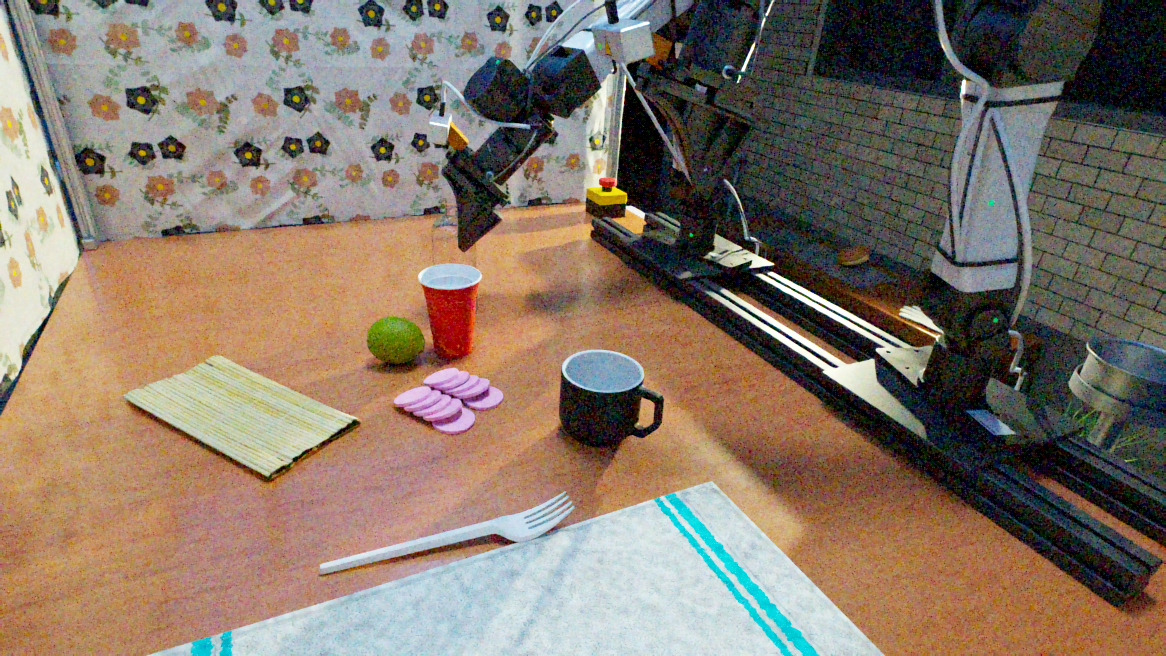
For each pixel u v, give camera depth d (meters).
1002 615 0.524
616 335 0.926
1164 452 1.642
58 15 0.982
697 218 1.069
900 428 0.683
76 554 0.528
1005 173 0.588
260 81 1.139
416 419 0.719
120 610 0.484
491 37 1.270
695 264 1.068
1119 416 1.120
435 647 0.466
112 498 0.586
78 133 1.058
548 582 0.524
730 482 0.653
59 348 0.812
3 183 0.816
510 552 0.550
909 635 0.502
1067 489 0.672
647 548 0.562
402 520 0.581
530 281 1.084
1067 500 0.656
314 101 1.187
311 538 0.557
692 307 1.017
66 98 1.031
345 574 0.525
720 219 3.163
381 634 0.473
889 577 0.553
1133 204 1.629
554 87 0.815
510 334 0.911
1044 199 1.816
